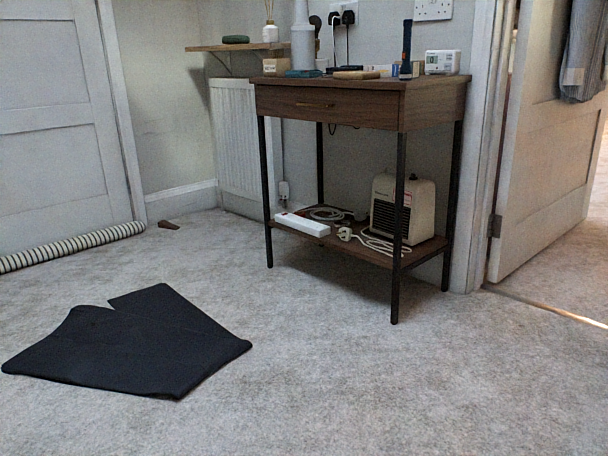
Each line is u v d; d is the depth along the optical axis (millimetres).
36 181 2170
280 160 2276
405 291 1807
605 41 1863
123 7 2236
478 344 1475
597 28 1773
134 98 2377
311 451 1103
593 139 2247
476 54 1482
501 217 1729
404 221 1637
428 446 1106
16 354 1499
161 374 1347
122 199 2465
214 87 2415
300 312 1686
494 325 1571
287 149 2284
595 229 2338
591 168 2309
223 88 2362
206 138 2720
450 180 1638
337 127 2012
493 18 1426
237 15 2276
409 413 1207
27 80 2049
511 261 1873
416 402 1243
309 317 1653
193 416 1220
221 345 1466
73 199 2303
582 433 1128
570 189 2192
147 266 2091
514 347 1454
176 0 2403
